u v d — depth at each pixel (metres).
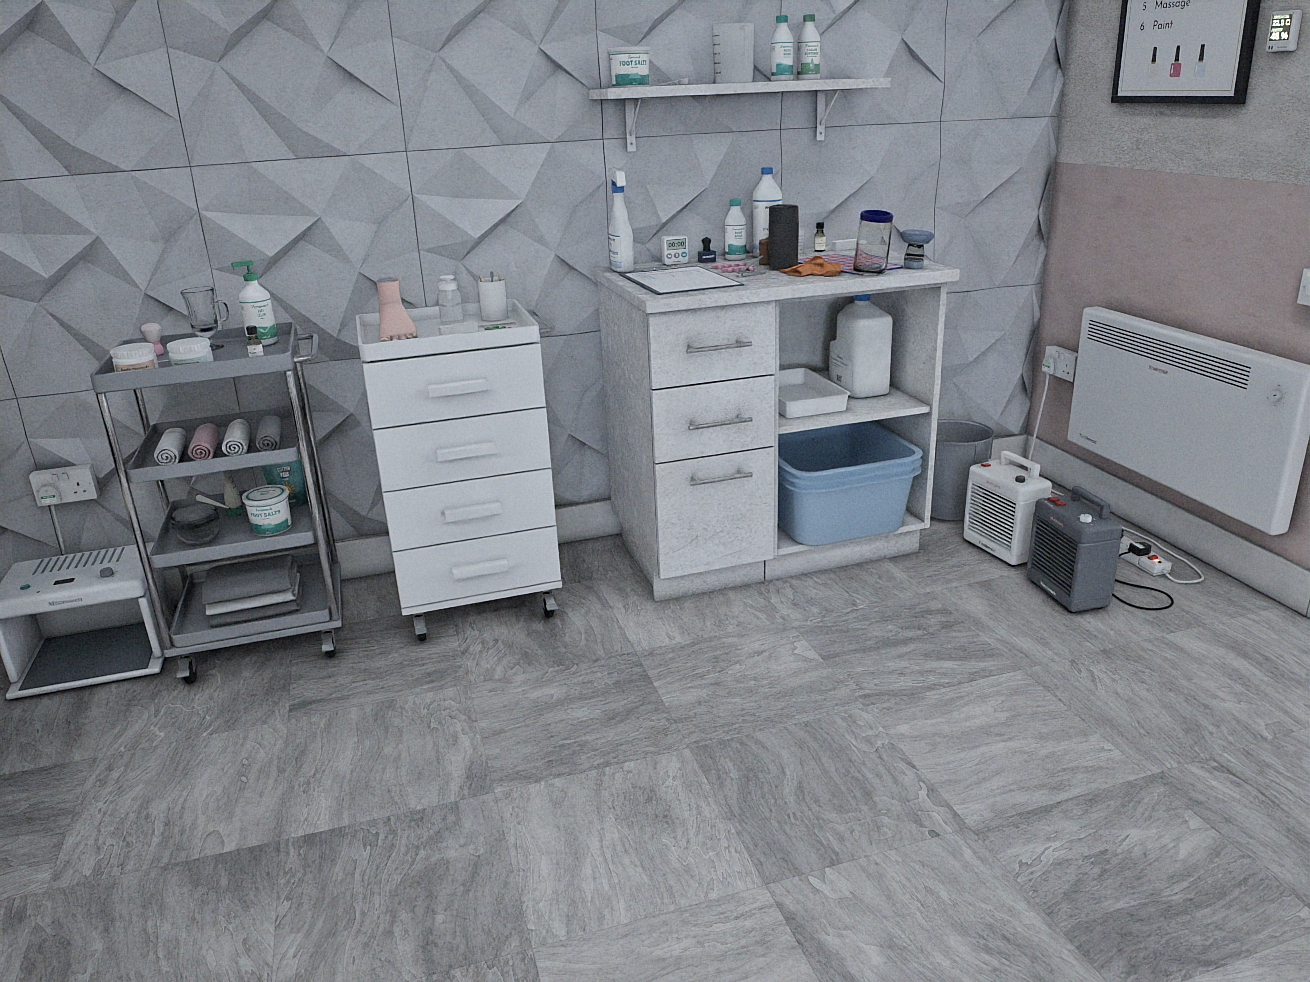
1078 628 2.450
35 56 2.206
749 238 2.875
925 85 2.879
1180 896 1.633
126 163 2.336
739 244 2.727
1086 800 1.867
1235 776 1.906
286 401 2.665
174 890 1.743
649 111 2.670
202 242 2.455
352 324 2.626
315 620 2.402
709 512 2.547
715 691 2.266
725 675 2.325
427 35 2.434
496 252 2.688
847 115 2.850
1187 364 2.611
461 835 1.854
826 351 3.029
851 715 2.157
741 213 2.711
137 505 2.634
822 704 2.200
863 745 2.057
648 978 1.534
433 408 2.300
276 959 1.593
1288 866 1.680
